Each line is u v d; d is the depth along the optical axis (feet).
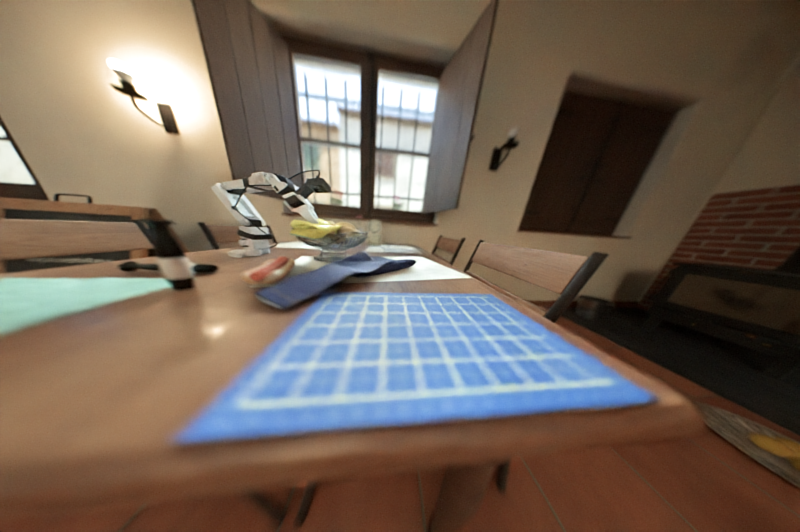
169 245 0.676
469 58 2.624
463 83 2.763
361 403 0.303
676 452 1.777
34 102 2.736
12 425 0.248
